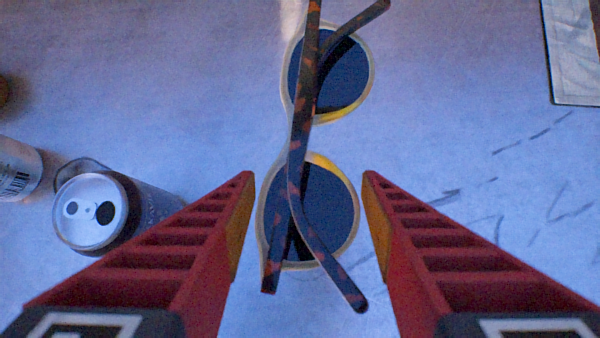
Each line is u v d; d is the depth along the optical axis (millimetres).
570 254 321
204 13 407
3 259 353
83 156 374
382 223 104
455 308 74
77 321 60
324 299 326
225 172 360
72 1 423
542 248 324
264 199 151
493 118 356
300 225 124
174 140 372
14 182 331
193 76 388
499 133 352
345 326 319
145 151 371
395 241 92
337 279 117
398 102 367
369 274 329
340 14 395
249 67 387
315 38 153
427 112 362
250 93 379
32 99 395
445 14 388
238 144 366
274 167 156
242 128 370
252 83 382
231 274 103
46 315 62
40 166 359
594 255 320
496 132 353
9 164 321
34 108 392
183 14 408
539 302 72
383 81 373
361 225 340
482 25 382
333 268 118
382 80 373
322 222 148
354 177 351
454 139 354
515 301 73
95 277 74
